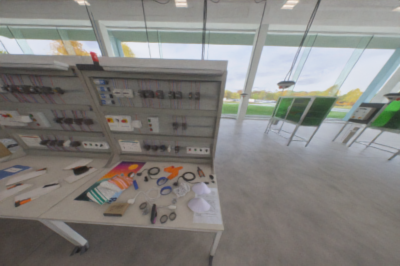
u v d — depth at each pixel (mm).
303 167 2316
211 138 1102
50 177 1005
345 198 1602
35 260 901
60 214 705
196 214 736
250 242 1068
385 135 4972
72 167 1134
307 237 1124
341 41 6232
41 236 1052
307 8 4598
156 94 889
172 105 1003
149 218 702
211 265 872
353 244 1083
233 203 1459
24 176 990
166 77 843
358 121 3358
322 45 6751
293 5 3896
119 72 840
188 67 726
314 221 1278
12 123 1125
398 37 5659
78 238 898
